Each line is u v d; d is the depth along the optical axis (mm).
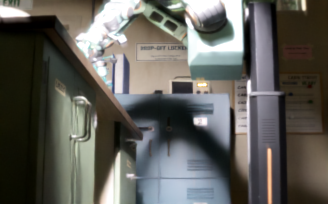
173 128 4134
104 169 2685
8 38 1485
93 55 2918
